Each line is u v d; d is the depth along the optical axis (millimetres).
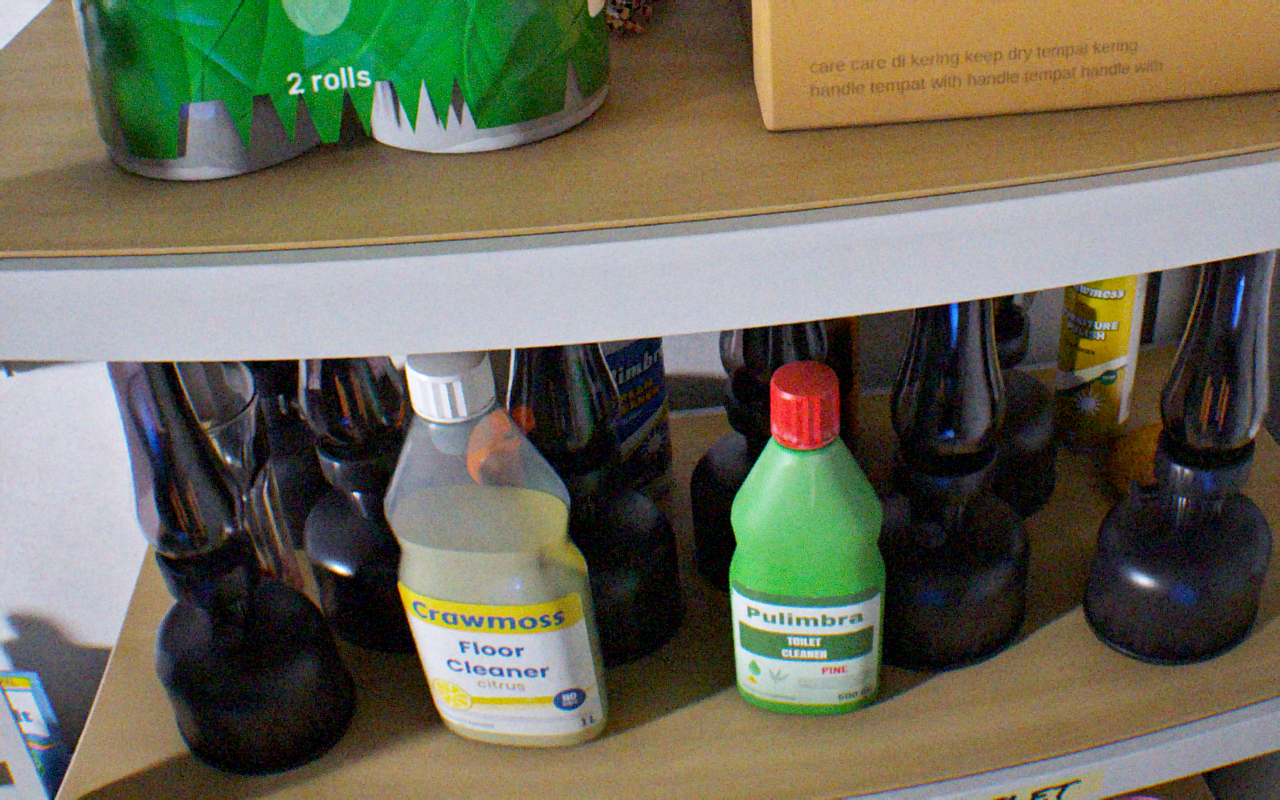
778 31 502
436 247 436
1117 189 462
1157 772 593
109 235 434
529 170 489
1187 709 605
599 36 532
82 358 422
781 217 452
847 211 455
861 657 615
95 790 550
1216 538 645
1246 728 593
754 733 619
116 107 471
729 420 731
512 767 591
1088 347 822
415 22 480
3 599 924
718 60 595
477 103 494
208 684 555
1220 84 525
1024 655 664
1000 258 463
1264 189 473
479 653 576
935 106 517
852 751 602
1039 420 782
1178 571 631
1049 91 519
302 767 577
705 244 443
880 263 456
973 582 646
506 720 594
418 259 429
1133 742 590
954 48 510
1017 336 770
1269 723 596
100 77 471
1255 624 661
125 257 423
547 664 580
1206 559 634
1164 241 473
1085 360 826
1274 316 1012
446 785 575
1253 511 668
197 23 458
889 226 451
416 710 628
